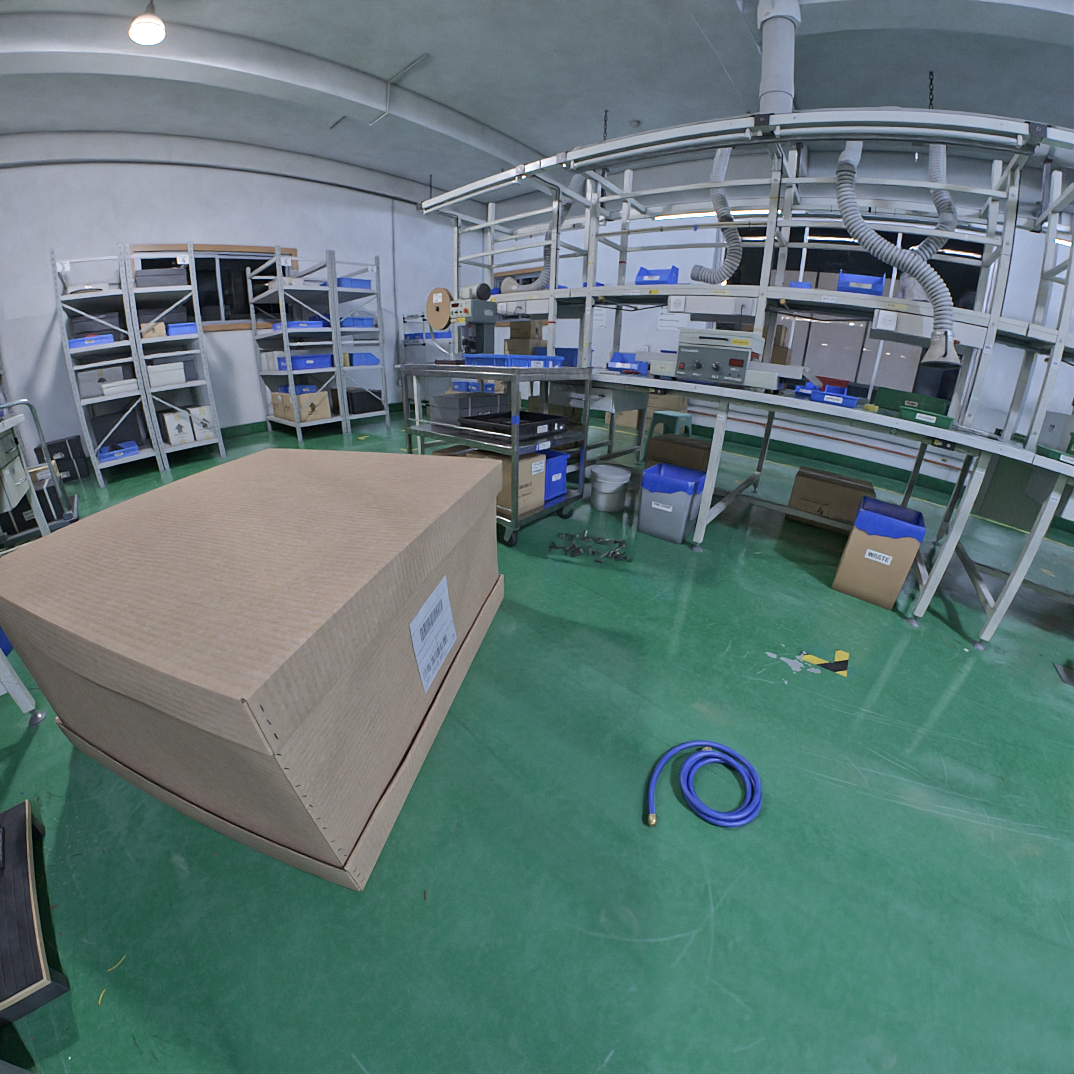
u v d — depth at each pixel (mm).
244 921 529
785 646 1339
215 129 2700
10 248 1908
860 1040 379
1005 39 953
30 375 2474
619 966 541
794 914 595
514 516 1805
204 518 810
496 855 717
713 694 1136
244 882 592
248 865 623
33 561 578
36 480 1671
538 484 1943
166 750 589
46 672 593
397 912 600
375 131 3390
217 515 827
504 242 5974
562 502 2098
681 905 632
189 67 1533
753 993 483
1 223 1743
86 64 1069
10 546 1437
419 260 5489
